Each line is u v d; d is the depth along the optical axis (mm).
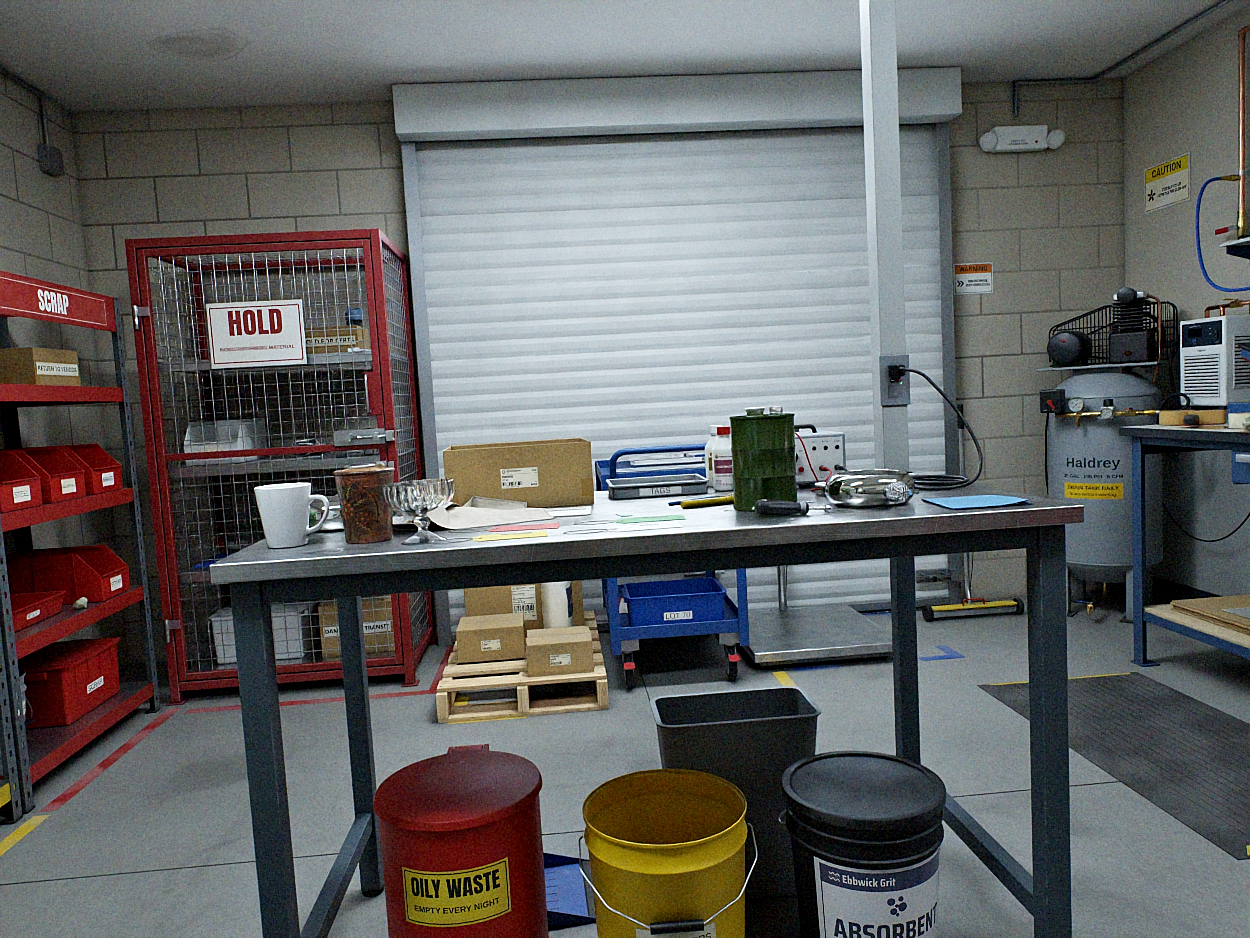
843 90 3941
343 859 1805
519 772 1675
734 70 3870
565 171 4073
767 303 4171
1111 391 3798
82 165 3933
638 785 1746
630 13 3236
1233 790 2269
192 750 2989
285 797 1406
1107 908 1820
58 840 2389
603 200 4094
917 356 4239
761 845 1901
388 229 4055
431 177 4031
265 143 3985
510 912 1562
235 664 3653
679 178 4113
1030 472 4378
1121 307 3887
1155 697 2938
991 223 4267
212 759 2900
